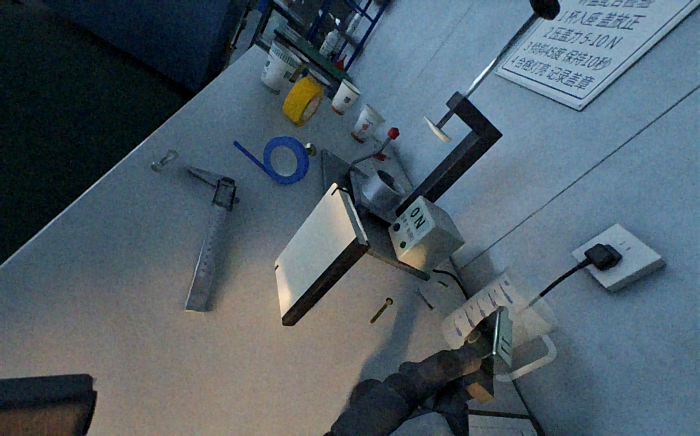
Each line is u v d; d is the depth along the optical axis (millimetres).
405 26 1973
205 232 328
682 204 454
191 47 1908
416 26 1792
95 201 272
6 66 1347
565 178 626
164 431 193
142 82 1942
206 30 1858
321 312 355
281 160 564
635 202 505
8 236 911
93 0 1703
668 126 510
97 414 179
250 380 249
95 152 1328
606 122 601
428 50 1496
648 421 395
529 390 524
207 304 271
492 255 700
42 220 1001
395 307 462
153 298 245
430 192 627
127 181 309
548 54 798
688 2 556
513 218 692
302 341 309
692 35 535
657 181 492
